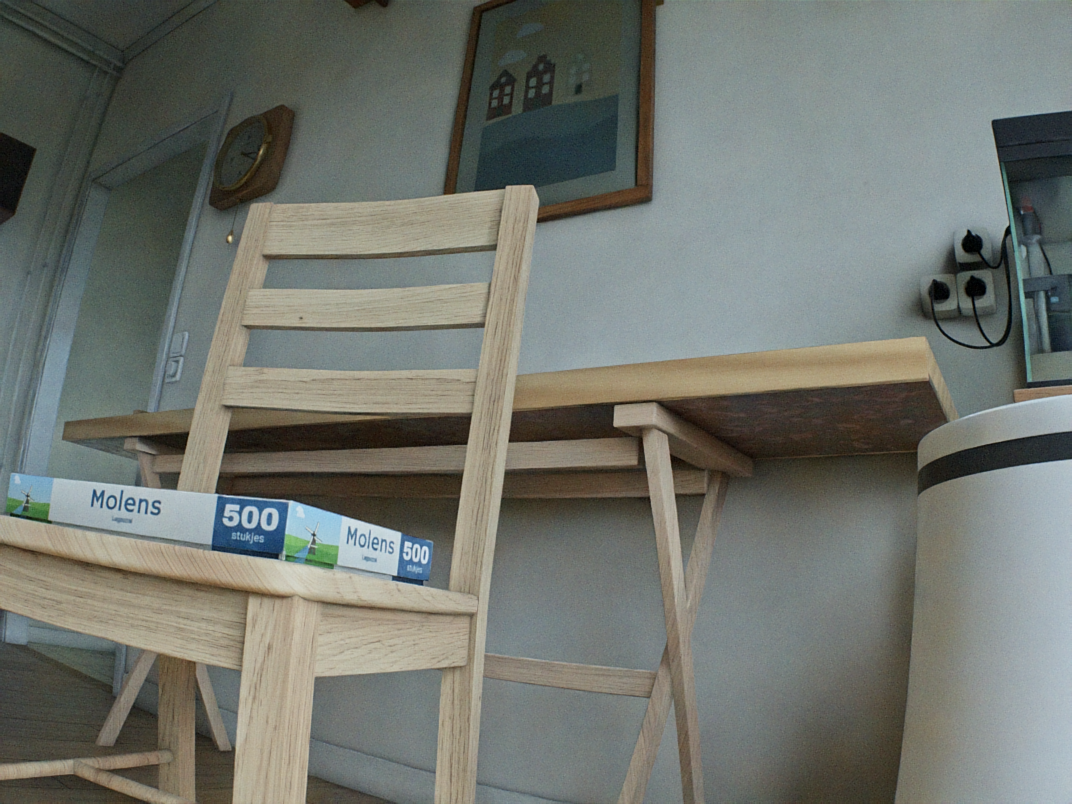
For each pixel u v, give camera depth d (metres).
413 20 2.326
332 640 0.569
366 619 0.623
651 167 1.696
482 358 0.967
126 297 3.708
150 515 0.624
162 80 3.279
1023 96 1.283
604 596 1.520
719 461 1.280
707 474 1.348
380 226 1.102
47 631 3.189
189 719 0.946
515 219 1.028
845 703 1.223
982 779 0.465
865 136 1.454
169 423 1.697
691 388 1.055
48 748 1.464
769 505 1.393
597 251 1.732
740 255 1.546
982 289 1.227
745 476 1.385
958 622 0.527
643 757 1.081
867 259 1.400
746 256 1.538
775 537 1.371
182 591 0.525
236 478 2.008
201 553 0.507
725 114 1.642
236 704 1.992
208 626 0.514
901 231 1.374
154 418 1.738
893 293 1.358
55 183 3.344
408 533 1.815
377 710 1.737
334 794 1.634
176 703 0.931
